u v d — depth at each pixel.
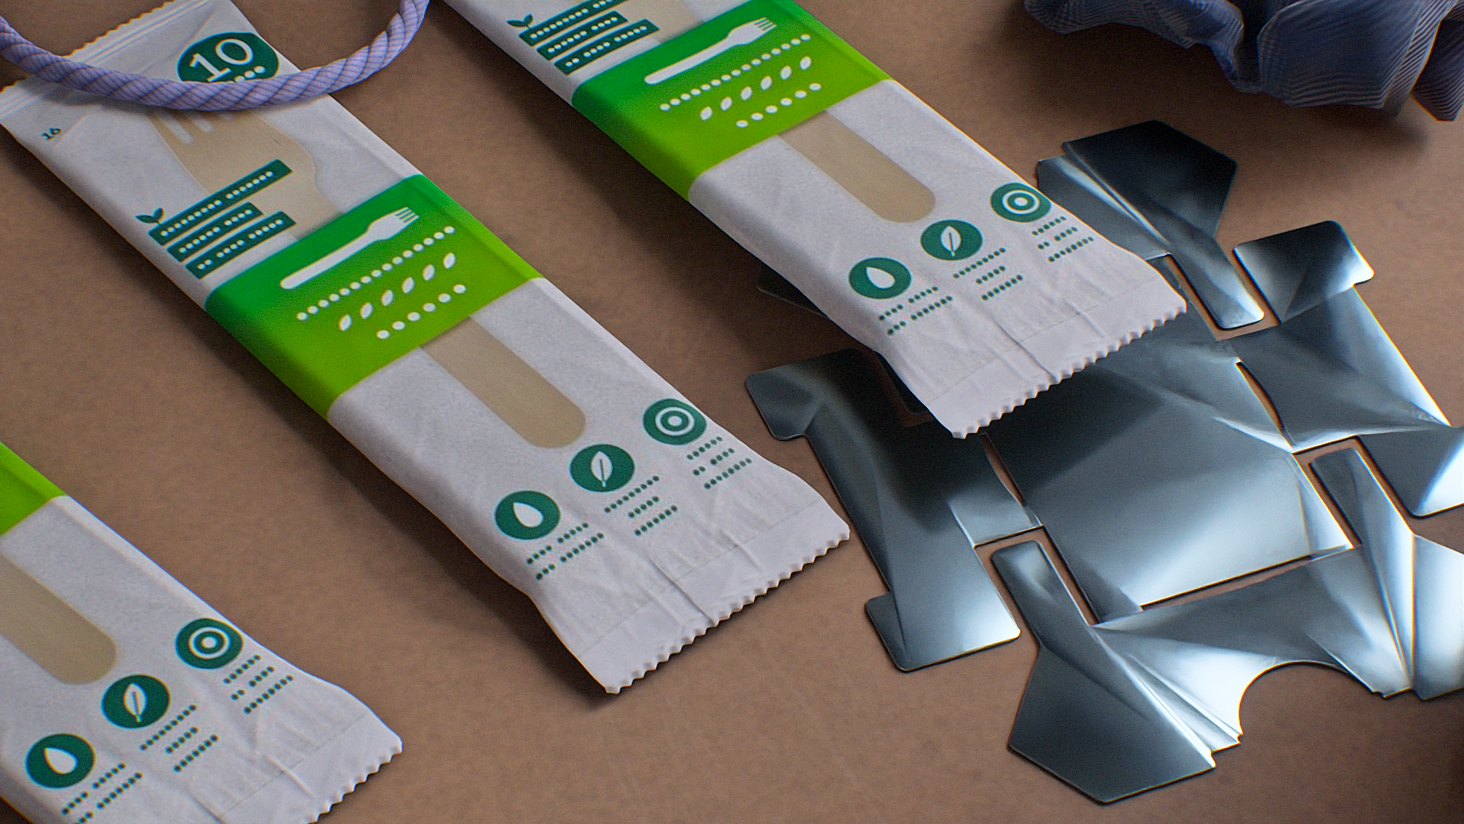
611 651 0.586
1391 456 0.624
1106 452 0.623
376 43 0.678
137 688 0.571
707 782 0.573
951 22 0.701
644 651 0.587
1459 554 0.609
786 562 0.601
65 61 0.674
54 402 0.626
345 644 0.590
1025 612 0.598
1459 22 0.669
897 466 0.620
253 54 0.681
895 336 0.619
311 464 0.617
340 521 0.609
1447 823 0.570
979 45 0.697
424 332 0.628
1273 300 0.650
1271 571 0.606
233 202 0.652
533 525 0.597
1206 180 0.671
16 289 0.645
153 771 0.562
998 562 0.605
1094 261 0.634
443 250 0.643
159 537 0.605
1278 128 0.683
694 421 0.614
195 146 0.663
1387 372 0.638
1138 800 0.572
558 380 0.620
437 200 0.653
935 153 0.651
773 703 0.584
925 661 0.590
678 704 0.584
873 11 0.703
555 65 0.676
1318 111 0.687
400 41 0.681
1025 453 0.622
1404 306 0.651
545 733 0.579
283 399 0.628
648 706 0.583
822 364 0.636
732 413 0.628
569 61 0.676
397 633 0.592
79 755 0.561
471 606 0.597
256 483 0.614
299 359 0.624
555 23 0.685
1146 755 0.578
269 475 0.615
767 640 0.593
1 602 0.583
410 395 0.617
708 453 0.610
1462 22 0.668
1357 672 0.591
